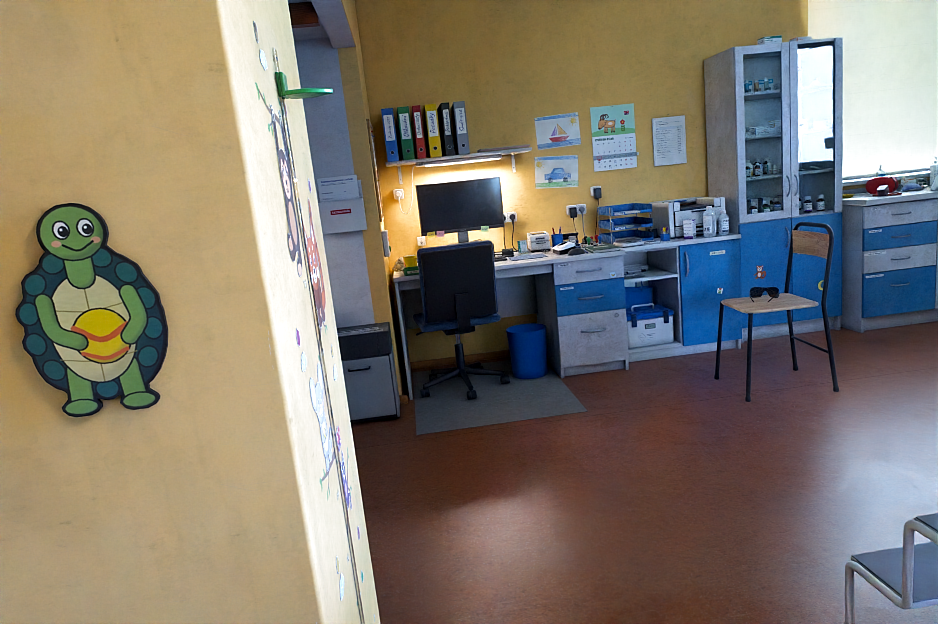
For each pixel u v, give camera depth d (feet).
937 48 14.872
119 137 1.974
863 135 15.048
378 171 14.100
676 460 8.920
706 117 14.492
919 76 14.945
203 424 2.160
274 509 2.239
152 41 1.937
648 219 13.790
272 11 2.869
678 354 13.779
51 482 2.141
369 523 8.100
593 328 12.887
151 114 1.972
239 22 2.167
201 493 2.202
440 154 13.254
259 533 2.249
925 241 13.703
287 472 2.220
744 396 11.028
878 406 10.011
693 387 11.735
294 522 2.255
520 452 9.732
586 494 8.244
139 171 1.998
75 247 1.999
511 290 14.602
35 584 2.198
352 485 3.581
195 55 1.956
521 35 13.906
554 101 14.228
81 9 1.901
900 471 7.978
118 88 1.950
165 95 1.967
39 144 1.954
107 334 2.056
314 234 3.287
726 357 13.295
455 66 13.878
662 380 12.299
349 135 11.615
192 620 2.281
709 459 8.844
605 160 14.566
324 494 2.668
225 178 2.028
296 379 2.382
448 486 8.874
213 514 2.219
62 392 2.093
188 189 2.022
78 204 1.978
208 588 2.266
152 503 2.190
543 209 14.629
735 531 7.076
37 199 1.981
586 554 6.946
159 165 2.001
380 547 7.520
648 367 13.187
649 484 8.328
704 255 13.256
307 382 2.598
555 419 10.904
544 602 6.234
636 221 14.519
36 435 2.109
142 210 2.019
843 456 8.520
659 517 7.521
